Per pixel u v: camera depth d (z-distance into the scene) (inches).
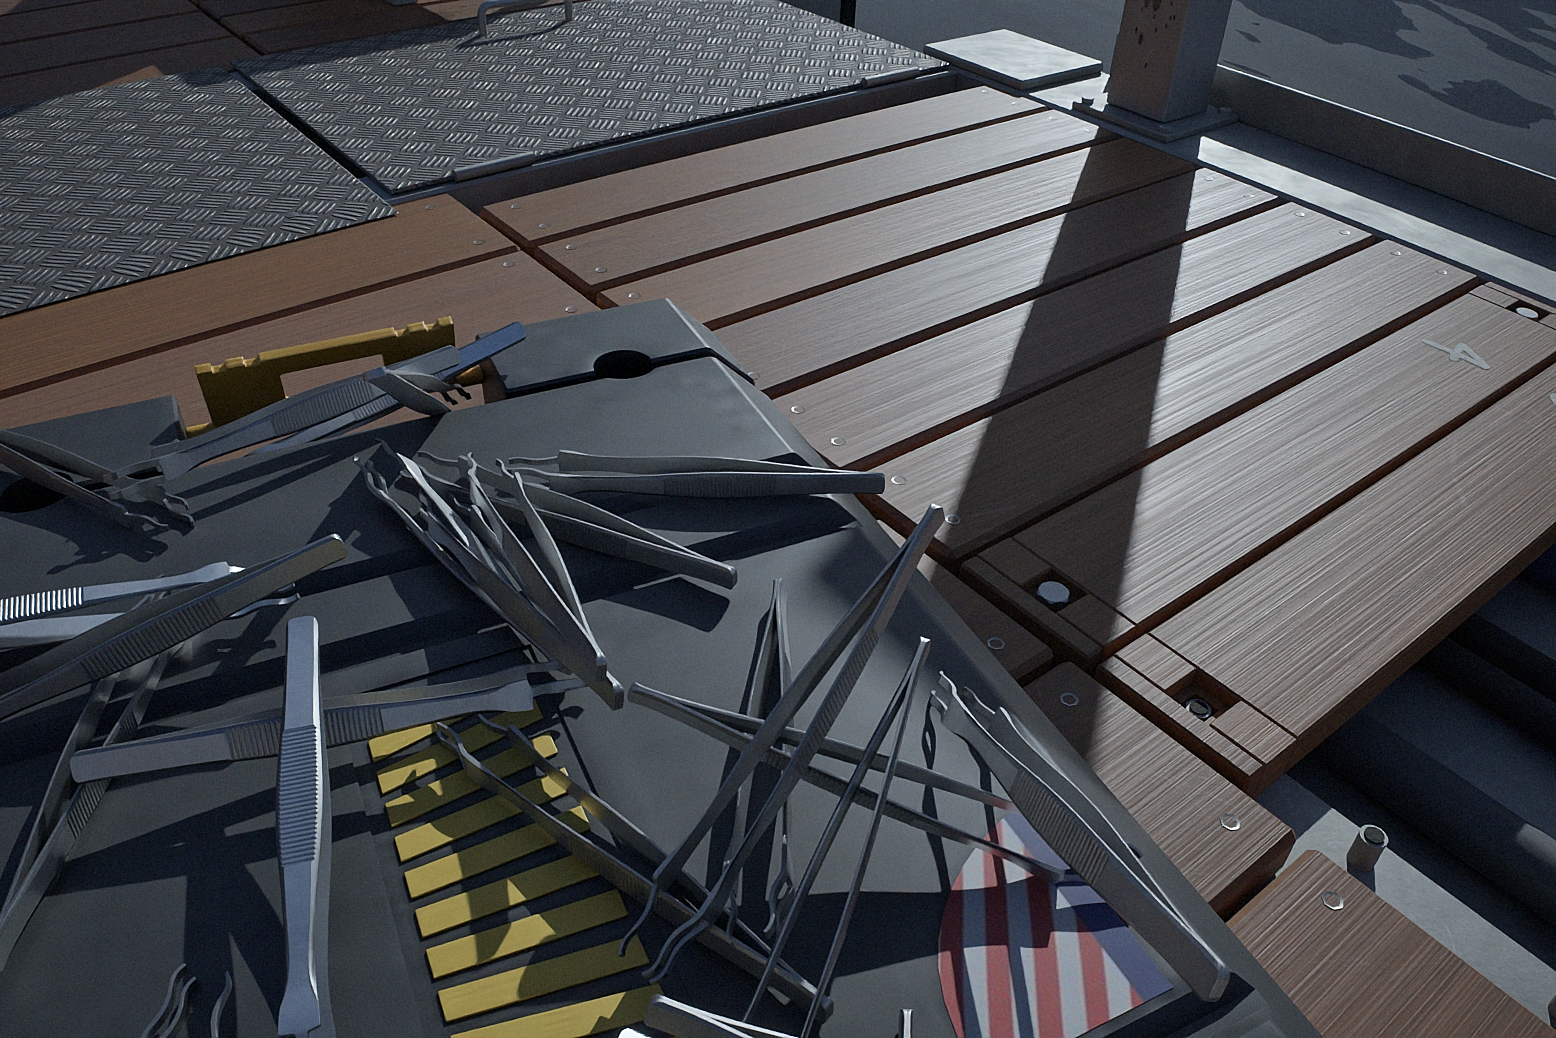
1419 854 26.08
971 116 49.24
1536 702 28.63
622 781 11.85
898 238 39.23
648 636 13.53
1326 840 21.58
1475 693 29.62
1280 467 29.31
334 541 12.77
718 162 44.11
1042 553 26.29
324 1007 9.65
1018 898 10.89
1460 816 25.31
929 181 43.30
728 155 44.72
